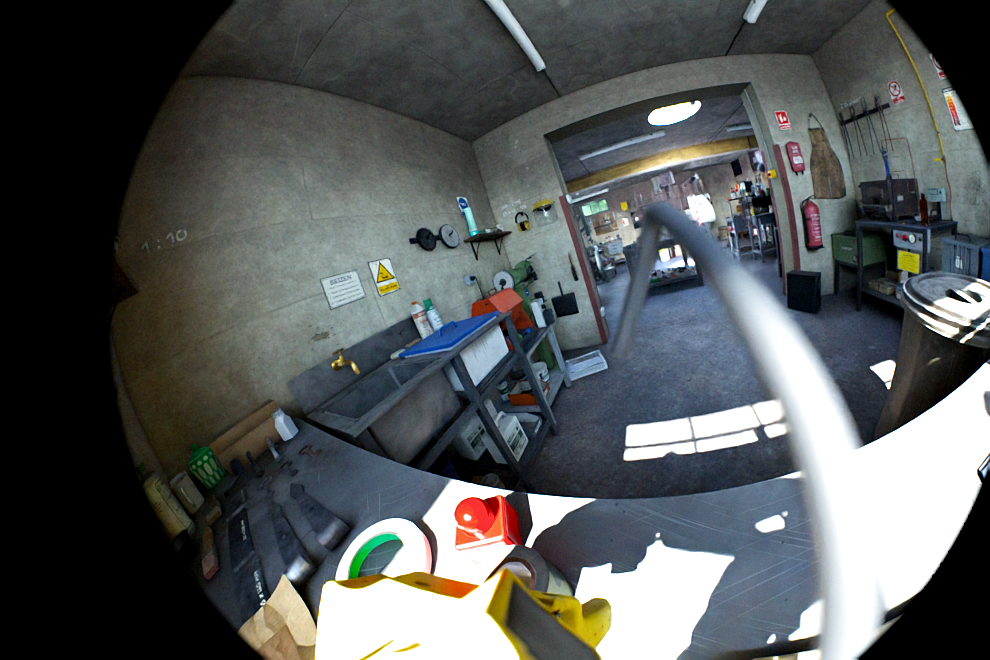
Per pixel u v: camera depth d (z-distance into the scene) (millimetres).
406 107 1271
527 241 2476
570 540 149
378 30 541
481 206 2270
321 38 380
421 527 177
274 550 100
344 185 947
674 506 150
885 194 707
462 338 986
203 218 280
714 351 1767
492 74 1292
